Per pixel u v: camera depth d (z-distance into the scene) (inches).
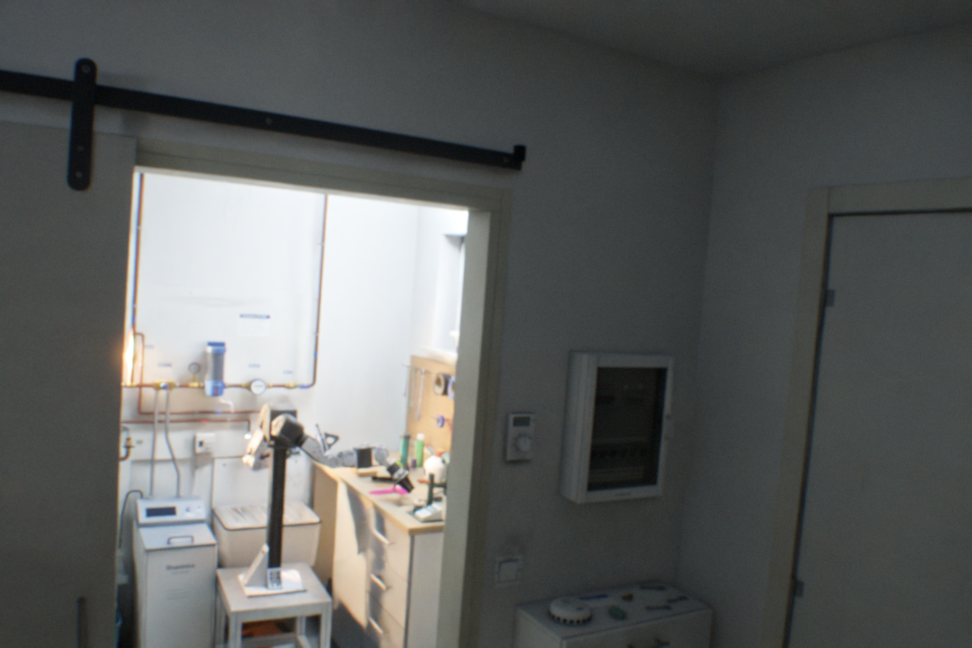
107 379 59.18
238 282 146.94
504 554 81.63
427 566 116.55
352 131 67.92
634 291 87.46
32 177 55.47
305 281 153.42
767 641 81.61
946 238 67.32
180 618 128.42
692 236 91.20
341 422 159.60
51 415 57.39
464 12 74.13
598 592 87.62
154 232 138.71
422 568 116.15
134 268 134.63
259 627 151.63
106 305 58.73
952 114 67.09
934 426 67.62
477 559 79.82
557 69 79.93
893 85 72.15
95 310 58.37
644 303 88.34
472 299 79.75
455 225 149.36
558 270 82.05
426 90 72.86
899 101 71.58
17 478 56.53
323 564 158.31
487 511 79.94
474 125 75.69
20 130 54.80
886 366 71.94
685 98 88.96
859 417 74.18
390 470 126.95
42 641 58.16
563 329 83.00
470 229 80.71
